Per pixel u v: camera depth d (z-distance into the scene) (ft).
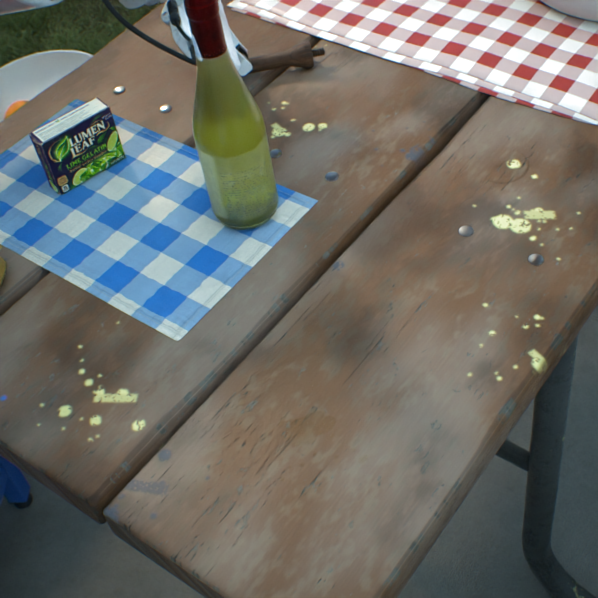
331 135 3.609
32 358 3.002
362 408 2.767
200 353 2.956
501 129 3.546
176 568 2.529
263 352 2.937
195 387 2.874
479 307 2.982
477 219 3.242
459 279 3.068
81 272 3.234
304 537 2.510
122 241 3.316
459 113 3.638
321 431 2.726
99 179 3.549
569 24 3.946
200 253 3.244
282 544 2.502
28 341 3.051
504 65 3.789
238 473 2.657
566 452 5.486
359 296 3.056
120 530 2.624
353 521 2.529
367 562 2.448
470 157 3.457
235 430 2.754
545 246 3.131
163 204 3.425
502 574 5.031
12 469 5.329
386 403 2.771
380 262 3.148
